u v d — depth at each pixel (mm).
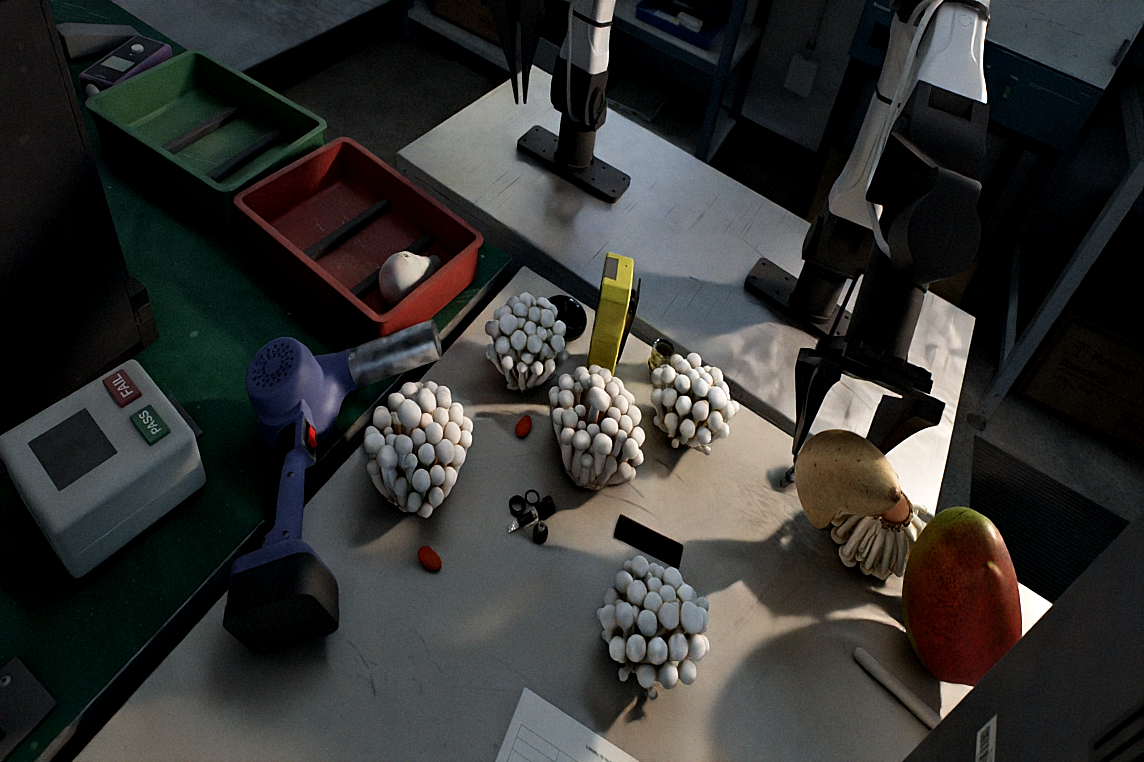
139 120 1027
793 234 1144
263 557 573
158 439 627
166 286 845
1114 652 347
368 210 971
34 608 594
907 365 610
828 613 717
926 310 1074
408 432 678
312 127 1024
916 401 608
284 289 874
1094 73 1755
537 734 595
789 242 1127
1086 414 2171
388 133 2583
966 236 547
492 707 605
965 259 547
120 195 932
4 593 597
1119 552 377
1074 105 1806
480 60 3053
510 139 1181
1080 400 2159
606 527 737
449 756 576
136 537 647
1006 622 613
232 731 561
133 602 610
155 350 783
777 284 1035
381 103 2703
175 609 613
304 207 972
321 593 569
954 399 957
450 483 673
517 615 661
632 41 2996
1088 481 2058
